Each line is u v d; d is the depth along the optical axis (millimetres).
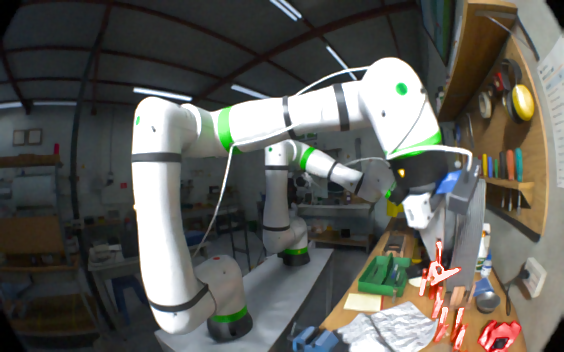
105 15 803
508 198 382
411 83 211
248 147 451
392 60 215
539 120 155
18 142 984
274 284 792
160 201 304
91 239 2369
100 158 2719
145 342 936
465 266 382
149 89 2595
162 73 2352
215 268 461
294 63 2662
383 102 235
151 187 295
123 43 1414
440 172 227
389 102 229
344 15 1596
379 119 255
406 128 228
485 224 491
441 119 1227
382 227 3211
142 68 2058
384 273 650
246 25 1736
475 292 377
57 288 966
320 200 3910
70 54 1025
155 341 993
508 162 333
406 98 216
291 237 896
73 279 684
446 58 927
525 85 182
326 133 3868
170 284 290
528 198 229
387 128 249
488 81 424
